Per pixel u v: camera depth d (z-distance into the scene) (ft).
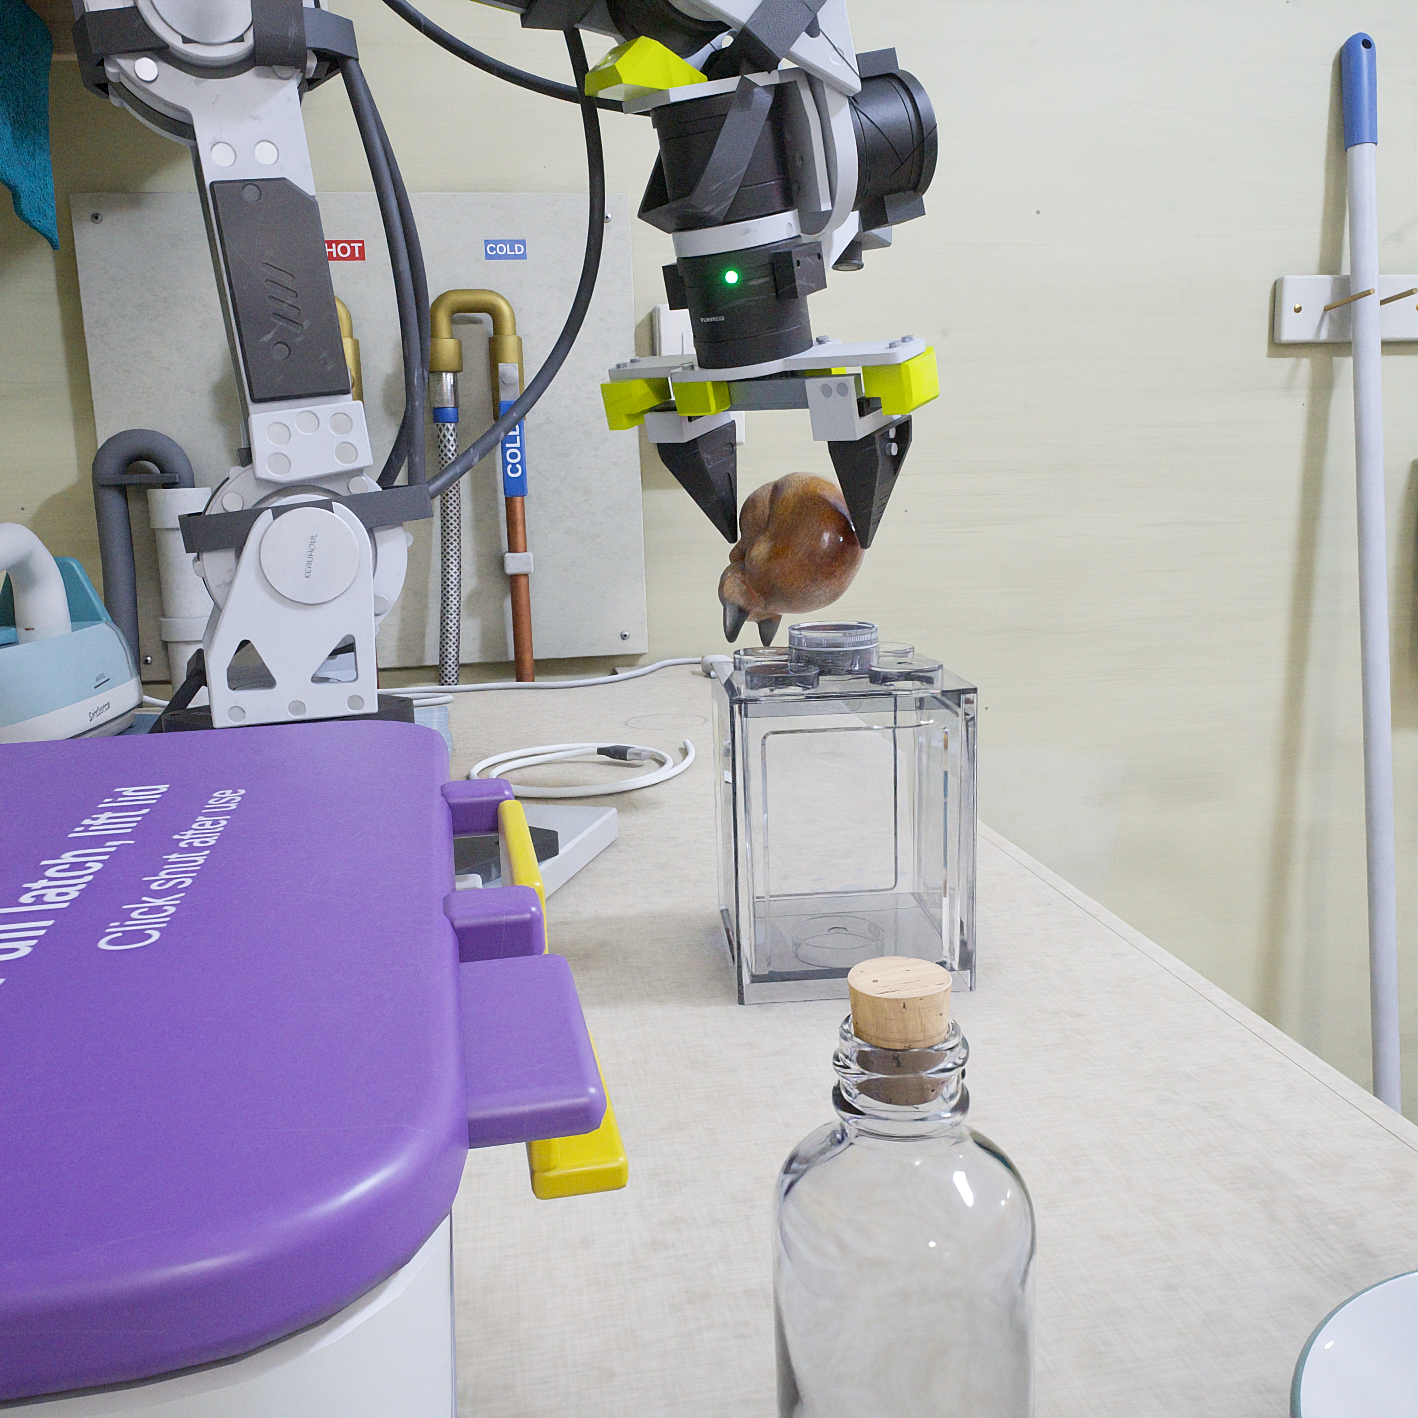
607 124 3.573
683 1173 1.080
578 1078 0.374
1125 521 4.036
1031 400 3.916
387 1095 0.346
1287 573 4.161
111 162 3.383
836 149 1.825
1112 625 4.091
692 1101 1.202
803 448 3.824
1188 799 4.245
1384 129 3.953
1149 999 1.394
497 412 3.522
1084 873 4.228
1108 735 4.156
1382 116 3.945
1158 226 3.887
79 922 0.491
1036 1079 1.224
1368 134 3.829
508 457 3.388
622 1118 1.175
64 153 3.360
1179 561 4.091
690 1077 1.250
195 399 3.473
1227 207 3.913
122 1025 0.396
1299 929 4.404
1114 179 3.840
